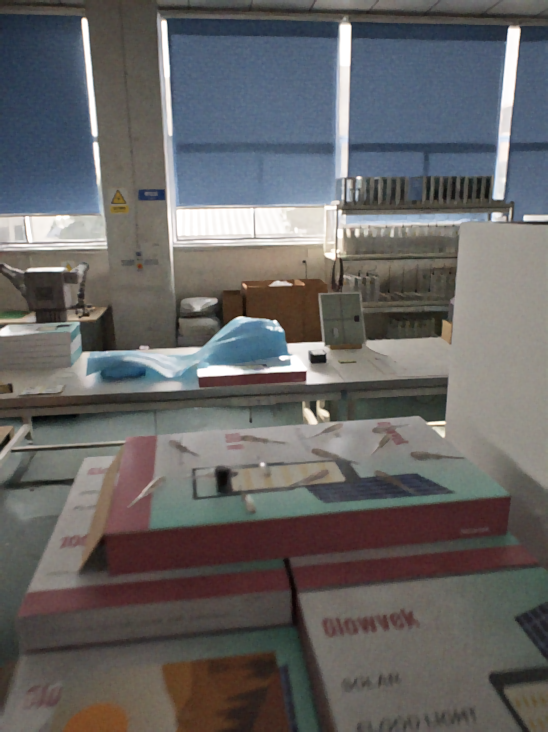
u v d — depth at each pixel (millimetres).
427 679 893
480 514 1254
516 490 1444
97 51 5282
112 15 5217
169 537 1150
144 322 6021
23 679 1003
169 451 1503
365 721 821
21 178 5721
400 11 5682
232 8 5526
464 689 873
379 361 4091
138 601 1079
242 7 5502
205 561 1178
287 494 1269
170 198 6067
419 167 6164
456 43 5866
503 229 1447
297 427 1653
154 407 3546
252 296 5753
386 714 832
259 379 3607
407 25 5764
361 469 1384
